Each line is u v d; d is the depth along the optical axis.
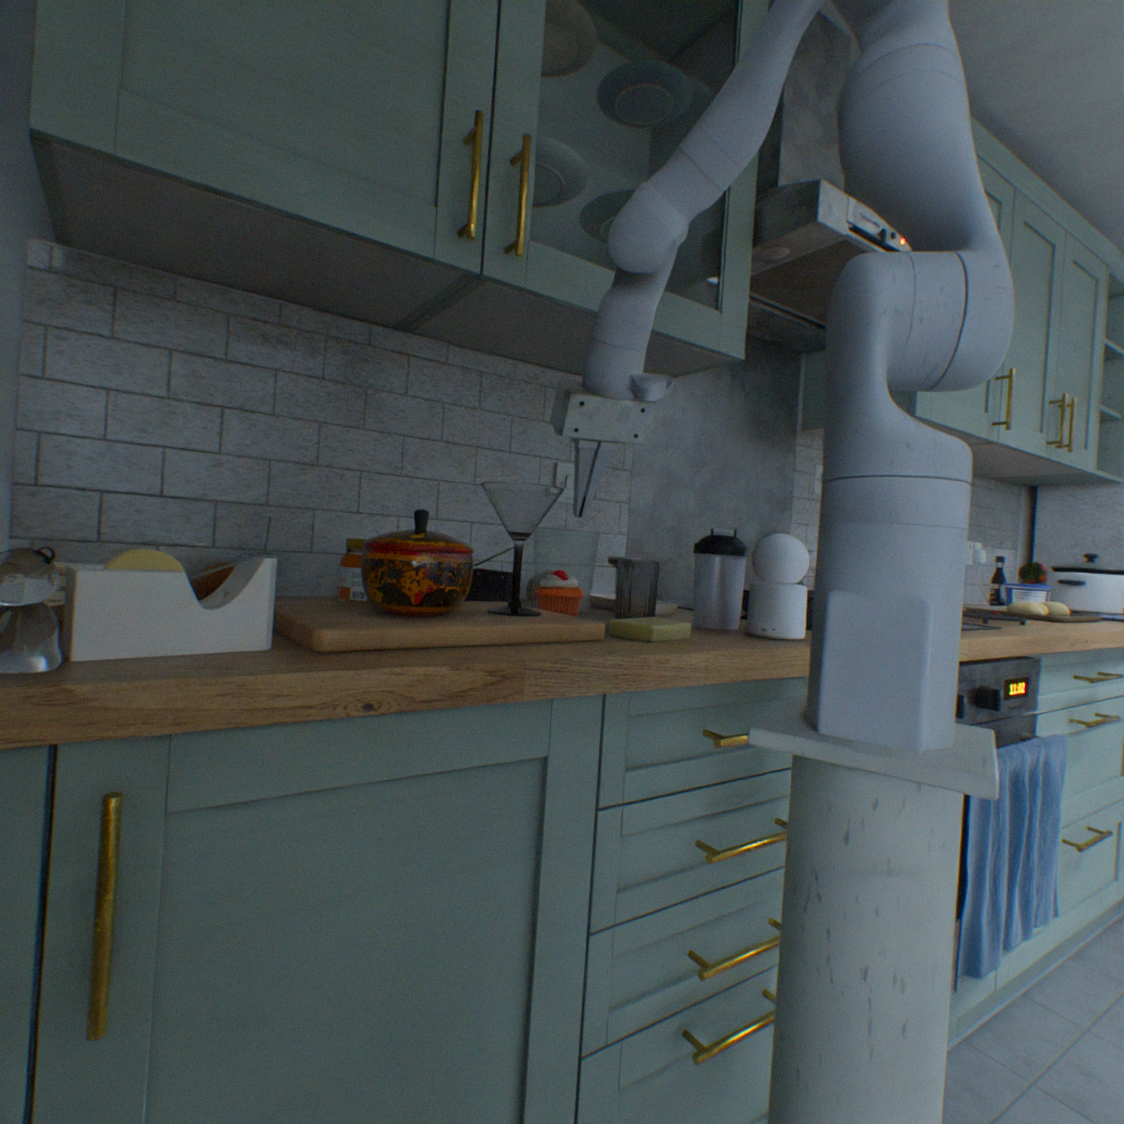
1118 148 1.876
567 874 0.714
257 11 0.743
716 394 1.635
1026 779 1.112
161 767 0.494
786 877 0.456
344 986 0.588
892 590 0.406
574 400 0.804
